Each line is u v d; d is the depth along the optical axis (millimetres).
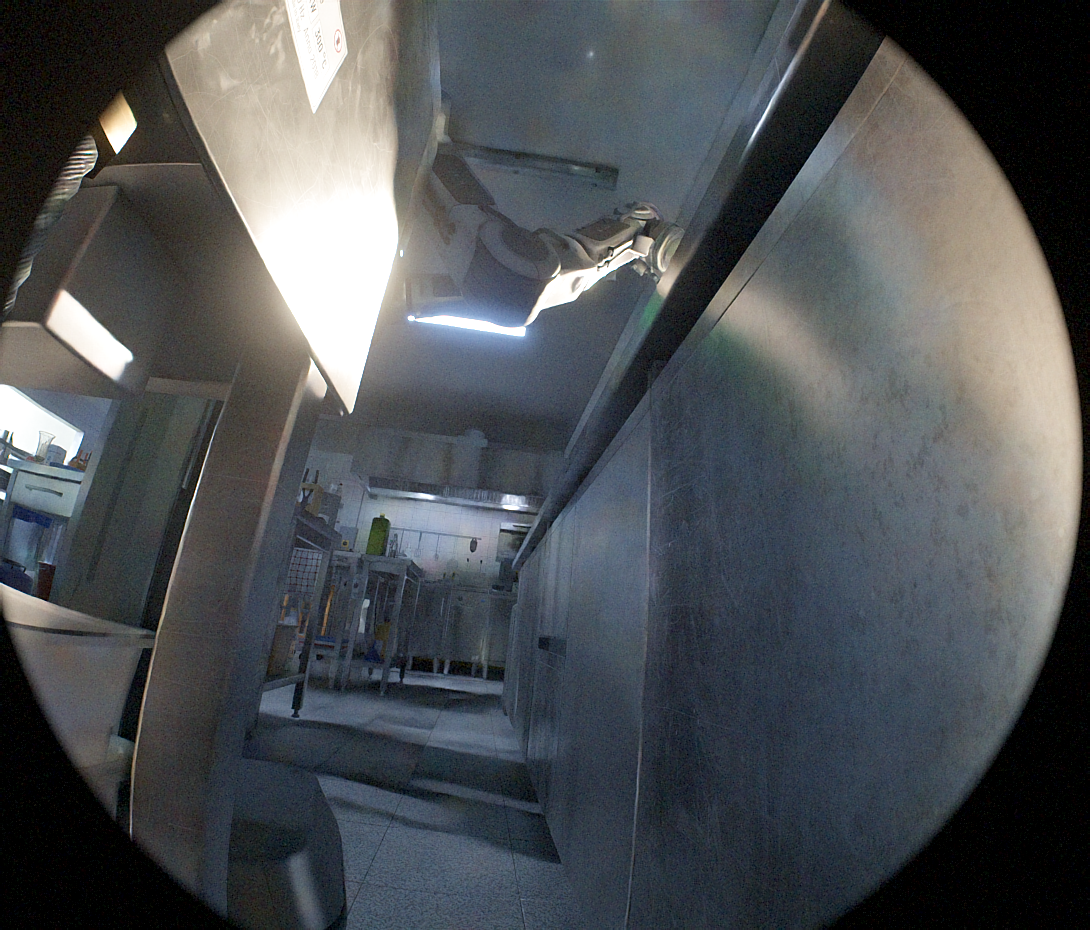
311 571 3170
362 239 251
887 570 193
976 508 153
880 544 200
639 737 459
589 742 641
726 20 1736
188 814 146
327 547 2284
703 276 452
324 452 6214
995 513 145
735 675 305
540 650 1265
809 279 277
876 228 220
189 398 563
